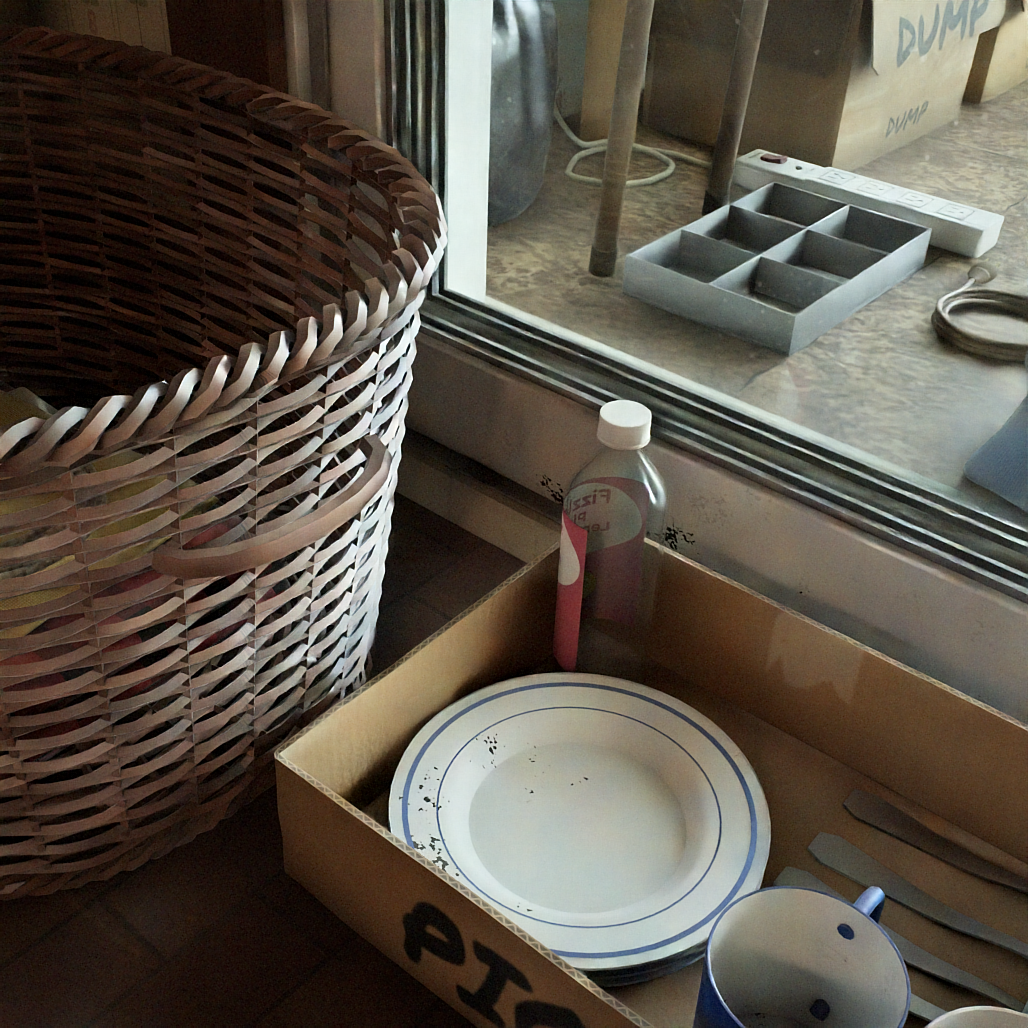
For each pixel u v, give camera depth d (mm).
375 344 583
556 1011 532
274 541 515
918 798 705
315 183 767
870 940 532
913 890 655
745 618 731
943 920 639
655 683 781
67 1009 592
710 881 621
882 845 682
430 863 557
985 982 603
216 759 650
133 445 491
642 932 596
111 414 467
